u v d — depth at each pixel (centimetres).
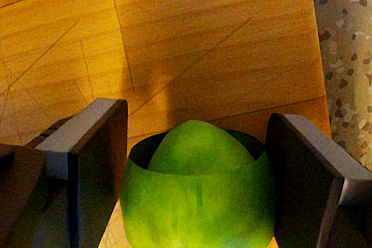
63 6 8.6
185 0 8.1
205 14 8.1
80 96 9.1
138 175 6.1
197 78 8.5
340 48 9.8
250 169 5.9
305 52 7.9
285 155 6.5
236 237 5.7
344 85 10.0
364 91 9.9
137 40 8.5
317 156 5.0
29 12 8.7
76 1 8.5
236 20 8.0
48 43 8.9
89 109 6.5
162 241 5.8
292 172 6.0
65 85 9.1
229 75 8.3
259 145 7.3
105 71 8.8
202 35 8.2
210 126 6.8
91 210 5.4
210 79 8.4
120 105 7.1
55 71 9.0
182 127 6.9
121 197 6.6
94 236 5.7
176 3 8.1
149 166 7.0
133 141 9.1
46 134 6.2
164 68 8.5
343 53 9.8
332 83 10.0
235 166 6.0
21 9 8.8
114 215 9.7
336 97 10.1
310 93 8.1
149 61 8.6
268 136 7.9
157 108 8.8
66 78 9.0
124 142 8.0
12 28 8.9
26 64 9.1
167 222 5.6
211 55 8.3
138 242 6.2
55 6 8.6
